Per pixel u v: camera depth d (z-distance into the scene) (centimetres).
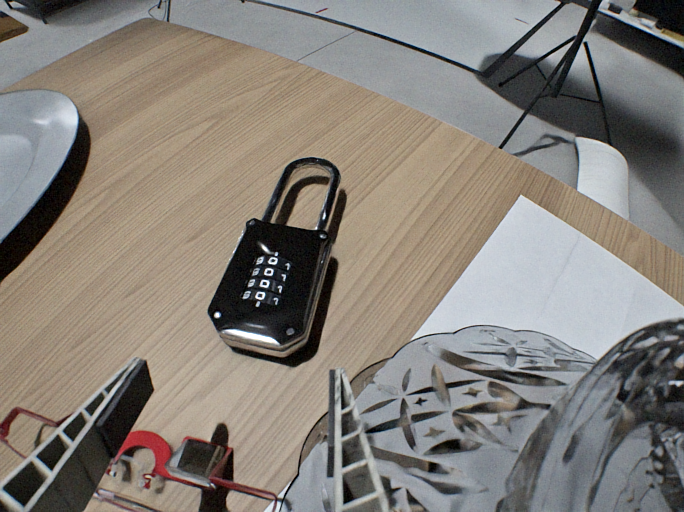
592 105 181.3
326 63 182.2
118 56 37.0
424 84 175.0
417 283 21.6
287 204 24.5
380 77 176.3
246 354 18.7
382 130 29.6
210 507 14.5
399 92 169.0
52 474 6.8
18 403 16.0
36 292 19.8
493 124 159.4
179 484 14.9
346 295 20.9
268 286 17.9
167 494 14.6
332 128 29.4
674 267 23.5
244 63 35.3
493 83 181.9
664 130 177.8
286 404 17.4
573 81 195.7
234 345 18.1
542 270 22.6
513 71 193.0
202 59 35.9
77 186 24.9
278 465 15.8
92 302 19.7
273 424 16.9
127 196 24.4
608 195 123.1
